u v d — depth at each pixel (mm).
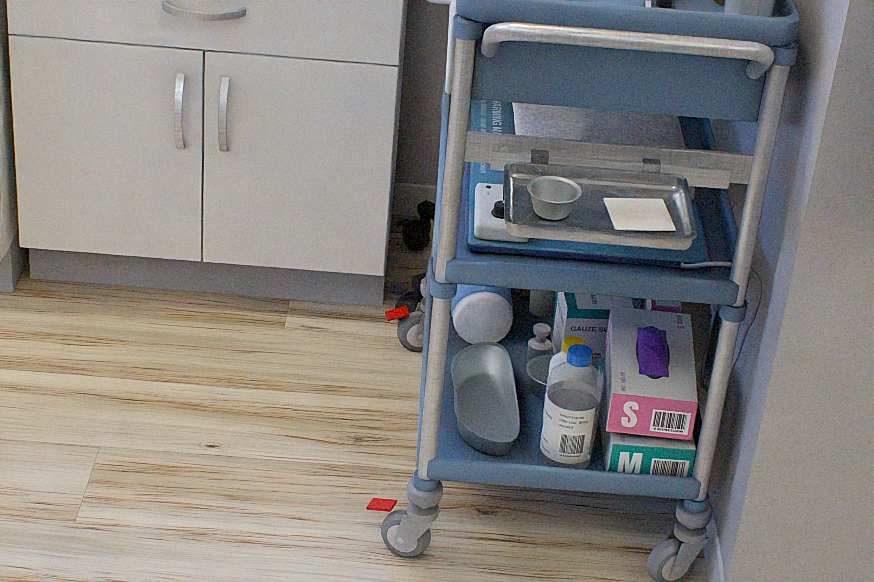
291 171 2944
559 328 2706
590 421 2448
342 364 2979
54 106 2894
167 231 3010
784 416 2299
